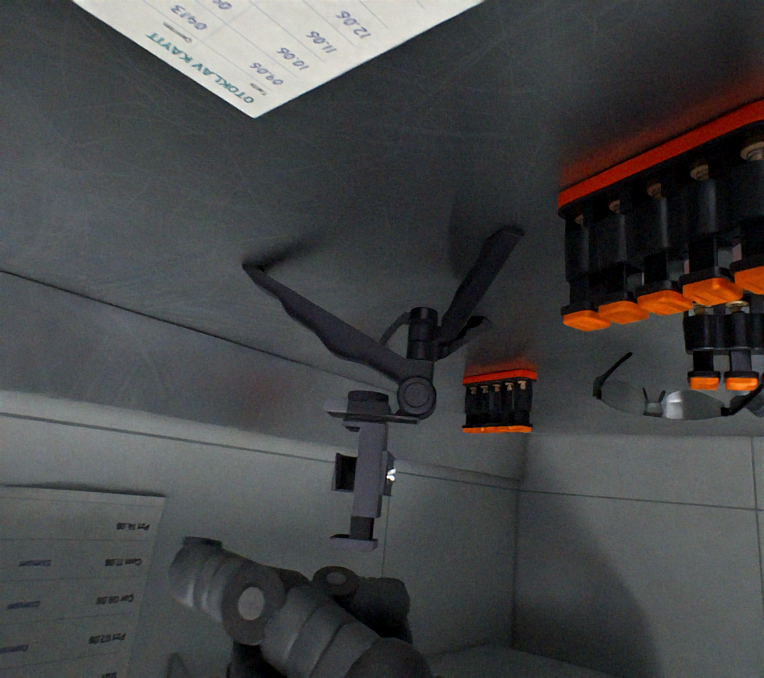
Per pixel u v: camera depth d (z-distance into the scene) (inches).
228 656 27.70
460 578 42.90
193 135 11.77
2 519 21.07
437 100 10.07
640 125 10.23
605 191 11.48
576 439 48.82
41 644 21.76
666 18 8.05
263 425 29.60
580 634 44.92
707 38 8.32
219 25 8.28
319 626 5.31
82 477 23.33
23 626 21.37
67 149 12.76
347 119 10.81
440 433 41.47
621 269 11.14
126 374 24.40
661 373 26.80
